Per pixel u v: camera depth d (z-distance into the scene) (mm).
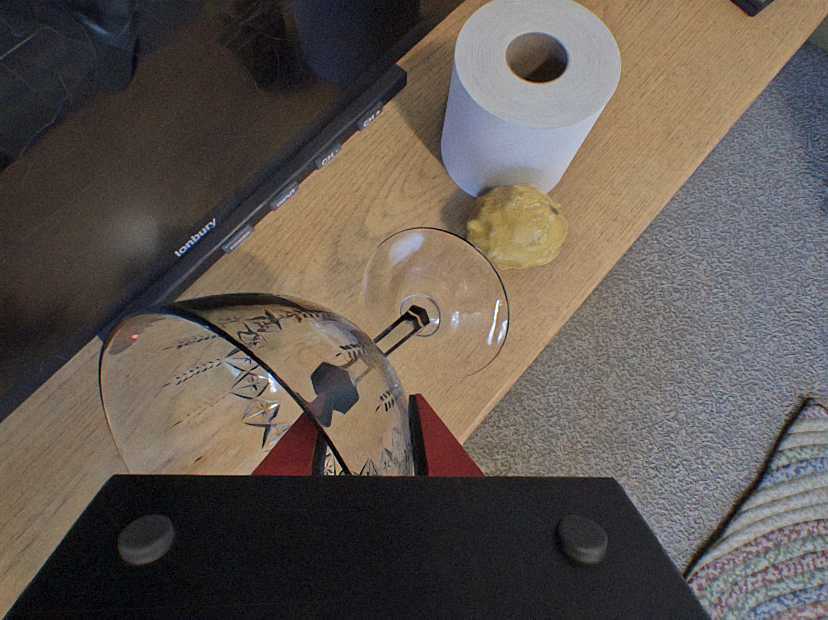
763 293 961
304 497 66
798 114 1070
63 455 344
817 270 973
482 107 304
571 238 386
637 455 880
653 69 429
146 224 267
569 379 917
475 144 339
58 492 337
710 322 946
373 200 396
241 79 249
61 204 217
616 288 965
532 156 328
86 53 181
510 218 318
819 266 975
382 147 409
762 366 922
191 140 251
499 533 61
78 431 348
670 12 446
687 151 407
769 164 1037
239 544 58
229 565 55
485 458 880
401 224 390
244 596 52
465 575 55
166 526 58
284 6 238
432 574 55
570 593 53
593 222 390
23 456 344
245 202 328
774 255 982
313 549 58
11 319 239
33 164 195
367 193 398
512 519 63
